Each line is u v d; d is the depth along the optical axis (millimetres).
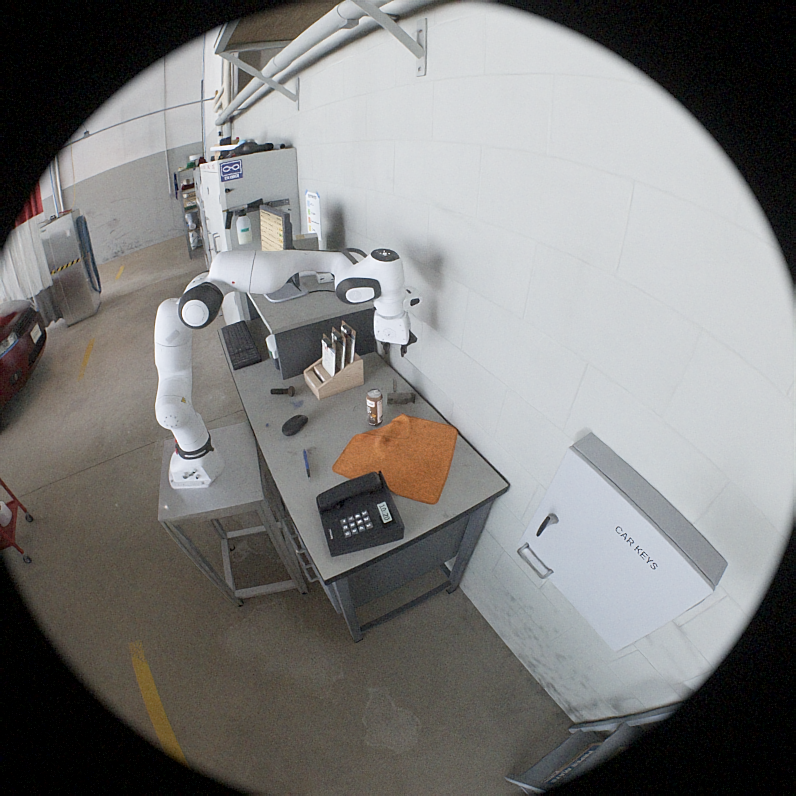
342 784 899
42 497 1871
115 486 2072
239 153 1614
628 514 615
